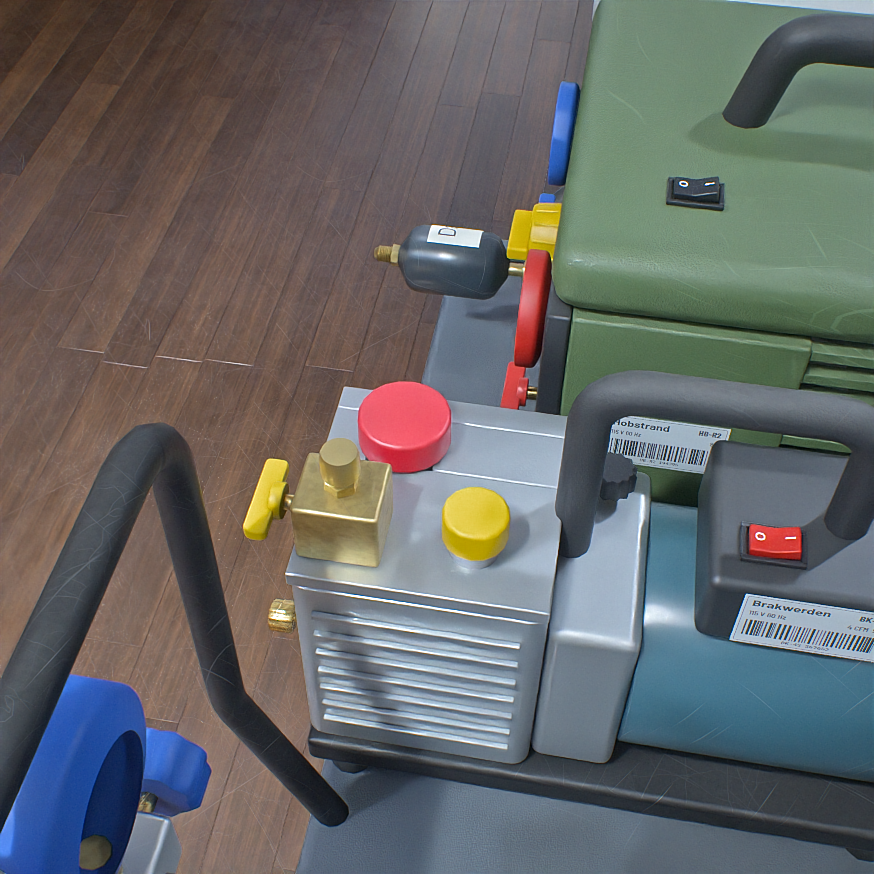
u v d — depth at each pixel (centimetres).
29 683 30.6
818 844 58.5
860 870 57.6
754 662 50.1
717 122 58.0
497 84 249.4
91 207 220.2
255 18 266.4
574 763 58.0
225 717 51.9
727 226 52.6
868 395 55.0
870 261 51.1
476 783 58.7
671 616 50.6
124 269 208.6
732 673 50.3
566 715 54.1
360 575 48.6
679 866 57.7
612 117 58.2
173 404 187.0
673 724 51.9
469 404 55.1
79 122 238.5
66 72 250.8
